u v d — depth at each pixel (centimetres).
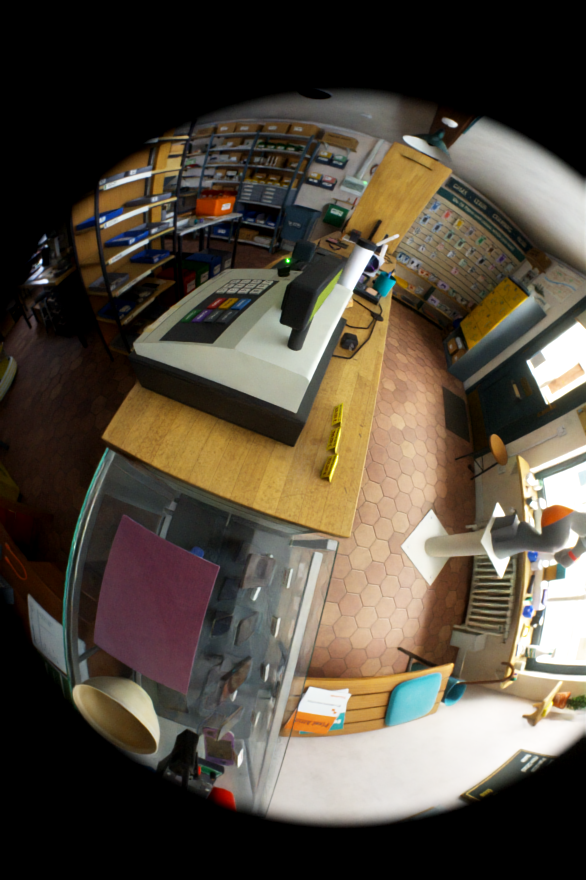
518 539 87.7
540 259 128.2
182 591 25.5
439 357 276.3
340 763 29.8
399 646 119.6
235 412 35.4
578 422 110.4
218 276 35.4
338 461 45.6
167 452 32.6
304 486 41.0
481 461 210.8
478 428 229.7
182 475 32.6
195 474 33.7
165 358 26.7
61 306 46.7
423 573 147.1
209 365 27.4
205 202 75.5
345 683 63.8
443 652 127.6
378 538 145.5
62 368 78.7
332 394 51.4
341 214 190.2
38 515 42.0
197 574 27.6
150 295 90.2
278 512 37.4
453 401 245.0
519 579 121.2
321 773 22.8
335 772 23.9
